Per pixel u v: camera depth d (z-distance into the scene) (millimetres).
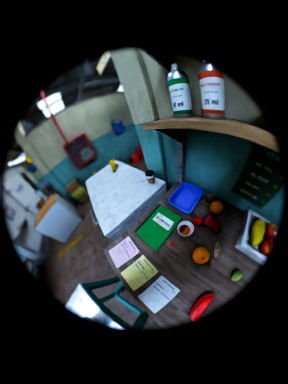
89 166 2045
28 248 620
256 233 150
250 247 143
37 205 1453
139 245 362
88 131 1613
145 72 194
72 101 3030
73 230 1466
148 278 244
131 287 224
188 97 147
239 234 225
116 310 414
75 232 1433
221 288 121
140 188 635
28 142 722
